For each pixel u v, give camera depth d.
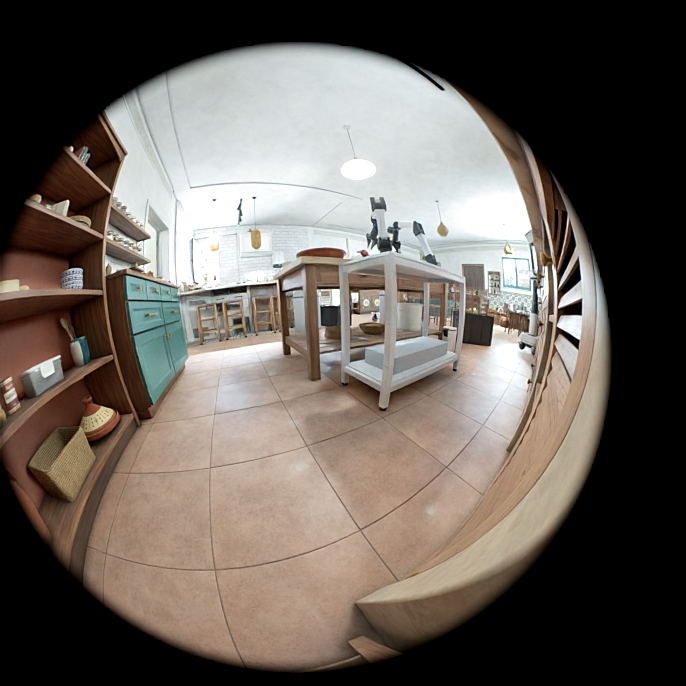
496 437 0.478
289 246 4.960
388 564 0.225
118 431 0.592
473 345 1.834
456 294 2.601
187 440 0.741
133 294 0.739
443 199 2.256
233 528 0.368
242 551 0.299
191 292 2.765
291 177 2.366
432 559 0.131
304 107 0.746
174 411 0.982
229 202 2.977
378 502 0.422
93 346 0.595
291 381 1.339
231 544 0.316
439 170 1.409
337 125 1.040
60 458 0.189
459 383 1.009
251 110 0.727
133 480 0.451
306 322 1.234
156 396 0.927
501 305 3.715
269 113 0.821
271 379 1.397
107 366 0.654
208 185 2.158
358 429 0.779
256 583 0.210
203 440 0.750
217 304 3.664
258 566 0.260
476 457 0.442
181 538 0.297
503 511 0.054
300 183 2.587
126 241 0.908
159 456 0.613
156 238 2.023
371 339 1.563
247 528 0.373
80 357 0.478
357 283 1.260
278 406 1.028
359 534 0.334
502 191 0.927
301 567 0.260
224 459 0.645
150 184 1.110
